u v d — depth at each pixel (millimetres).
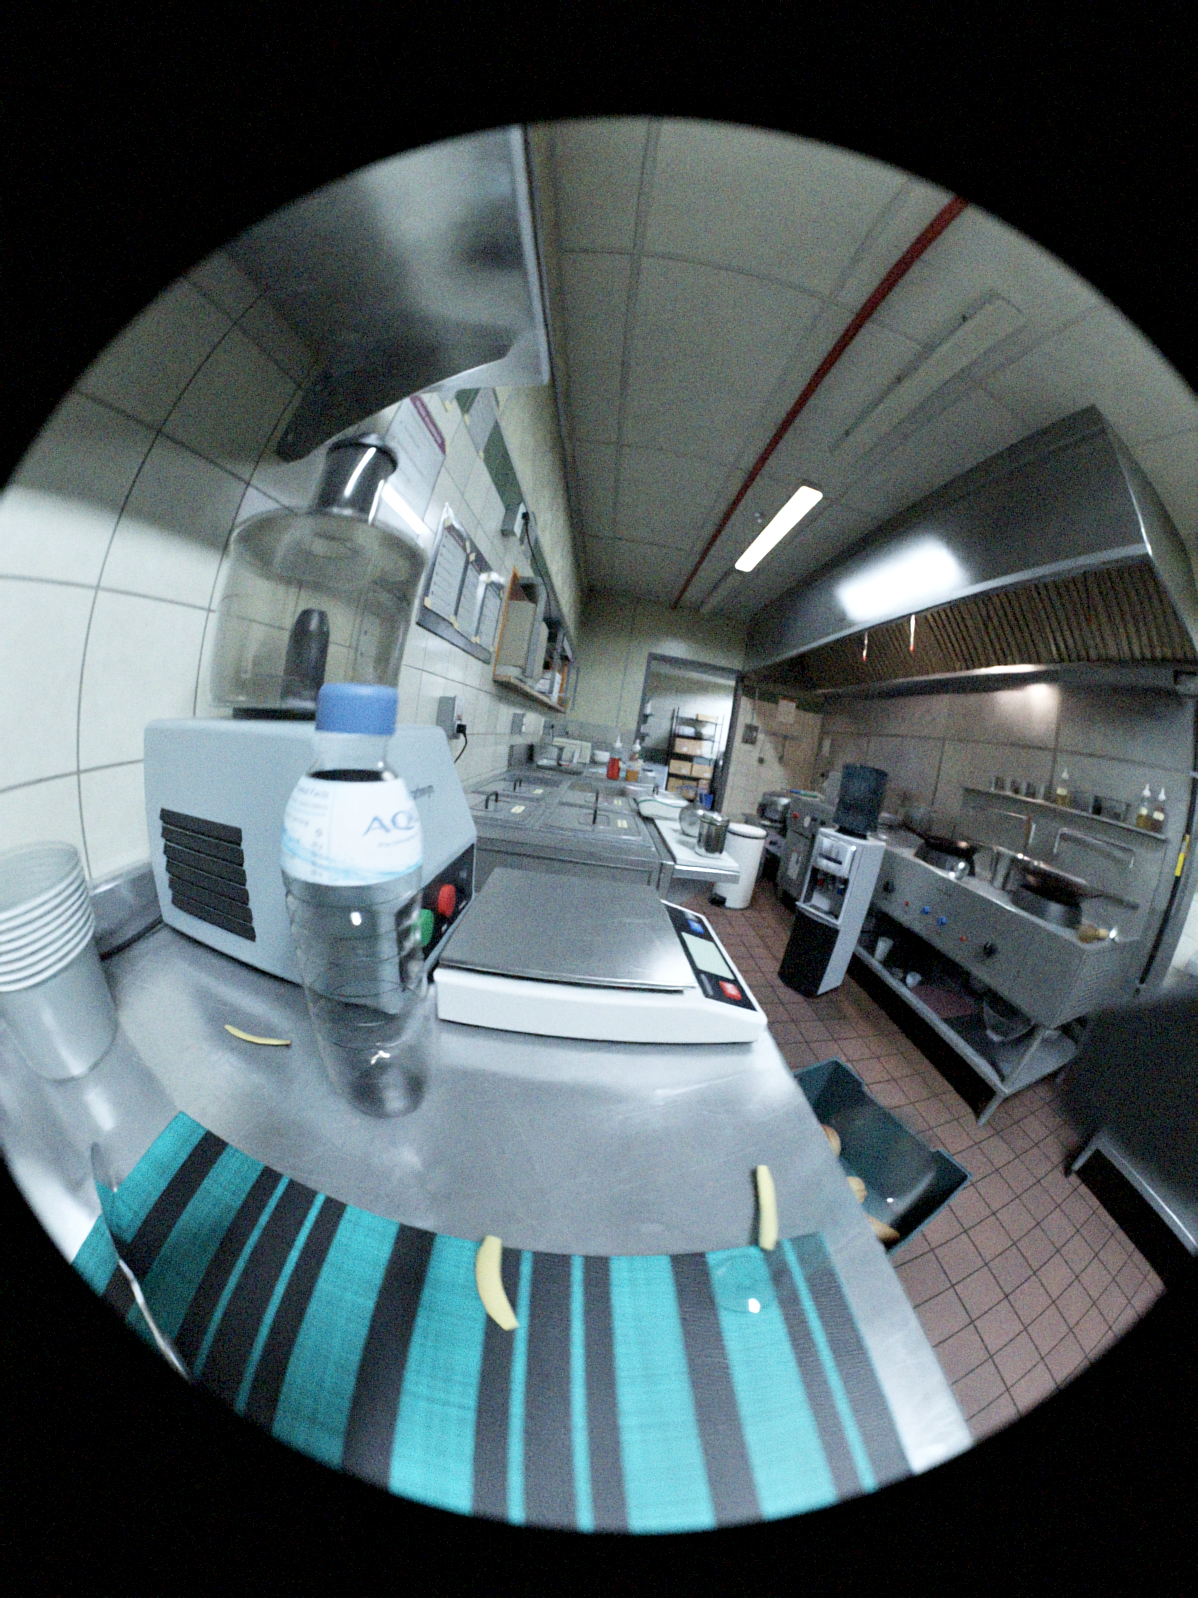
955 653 2084
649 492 2010
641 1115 198
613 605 4126
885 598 1727
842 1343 52
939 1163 607
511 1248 103
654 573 3363
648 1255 111
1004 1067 974
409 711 796
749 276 398
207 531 181
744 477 1674
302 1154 111
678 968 271
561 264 398
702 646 4282
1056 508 572
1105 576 726
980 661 1908
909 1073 1273
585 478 1908
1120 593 690
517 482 1034
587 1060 238
